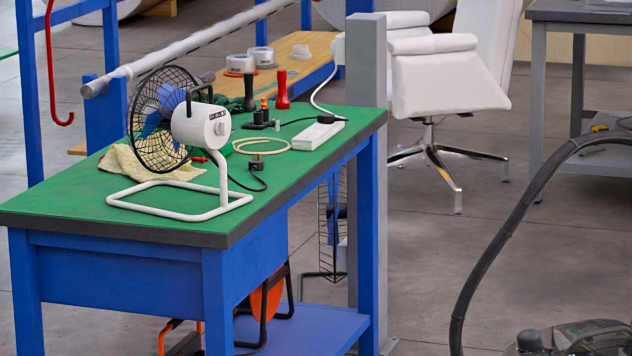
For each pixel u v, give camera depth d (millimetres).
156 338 4863
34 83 6184
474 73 5959
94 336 4888
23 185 6550
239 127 4237
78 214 3491
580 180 6476
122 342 4836
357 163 4420
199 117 3410
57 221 3487
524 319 4964
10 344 4836
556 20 5908
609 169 6031
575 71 6881
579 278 5325
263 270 3756
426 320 4971
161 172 3527
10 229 3568
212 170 3824
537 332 3796
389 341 4790
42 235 3554
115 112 6061
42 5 10940
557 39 8584
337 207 5005
